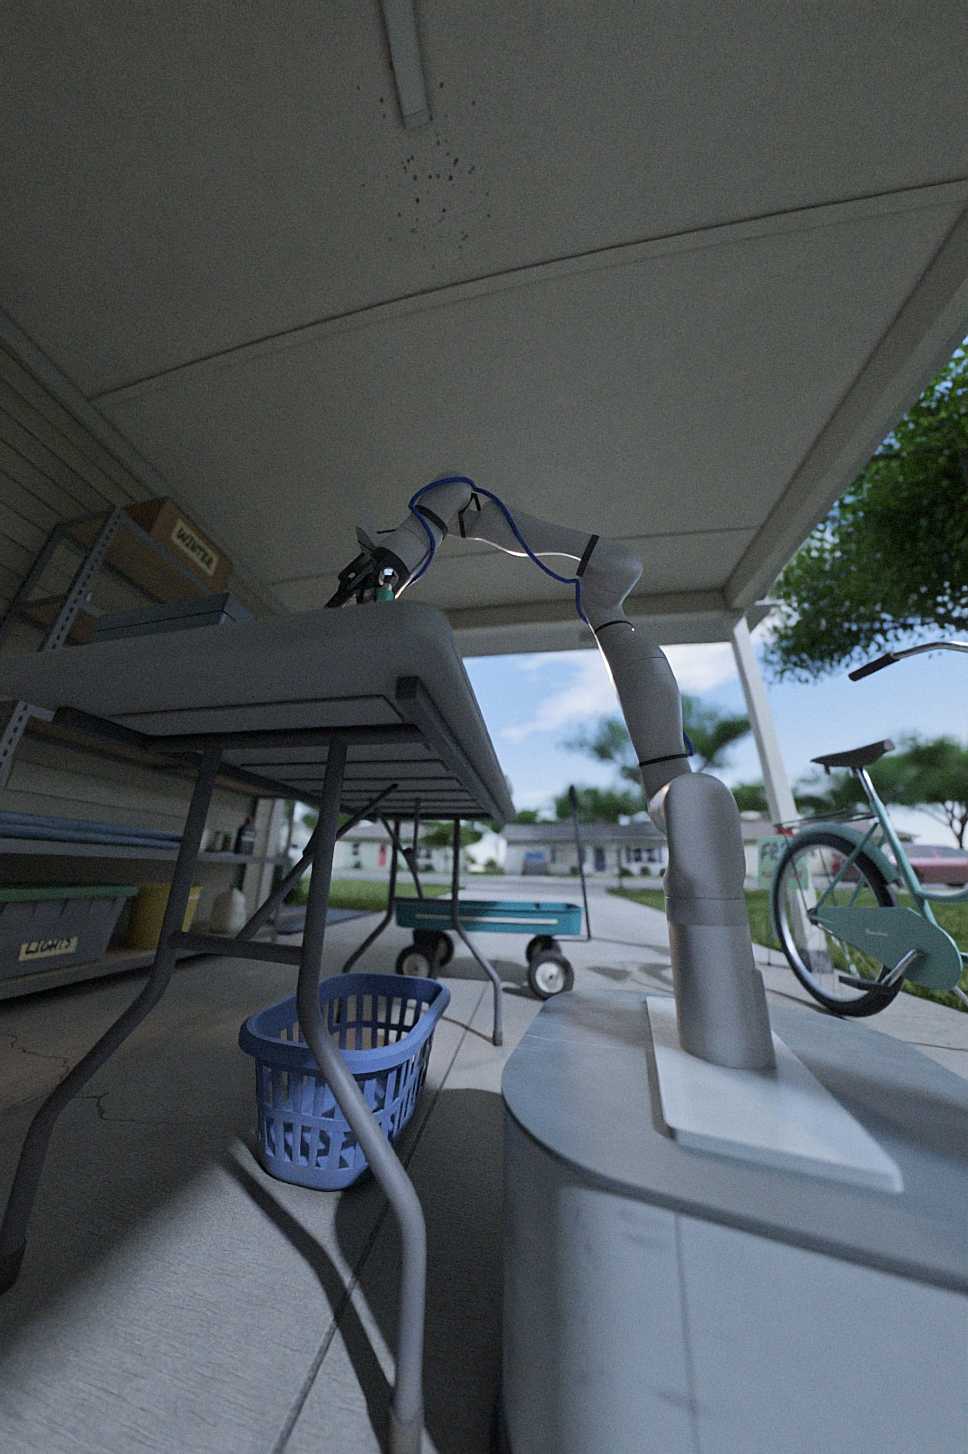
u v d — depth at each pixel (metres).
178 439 1.641
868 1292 0.176
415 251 1.087
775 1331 0.184
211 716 0.466
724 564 2.288
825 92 0.788
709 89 0.798
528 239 1.056
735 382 1.381
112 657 0.369
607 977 1.708
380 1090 0.778
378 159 0.918
